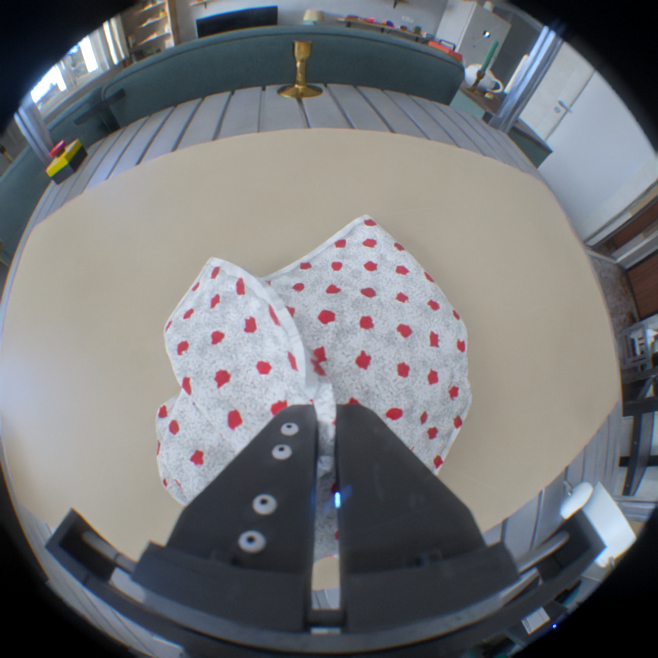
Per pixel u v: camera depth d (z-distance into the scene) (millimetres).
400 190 214
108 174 207
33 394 117
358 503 50
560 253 232
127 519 108
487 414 160
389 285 152
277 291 154
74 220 178
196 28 813
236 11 699
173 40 789
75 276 159
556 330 191
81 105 148
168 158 210
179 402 117
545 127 747
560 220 264
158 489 123
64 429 119
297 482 58
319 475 95
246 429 105
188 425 109
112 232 176
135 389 142
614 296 1393
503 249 210
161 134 232
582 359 187
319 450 92
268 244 182
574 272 228
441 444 148
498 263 202
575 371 180
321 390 88
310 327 137
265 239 183
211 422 105
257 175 204
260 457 67
